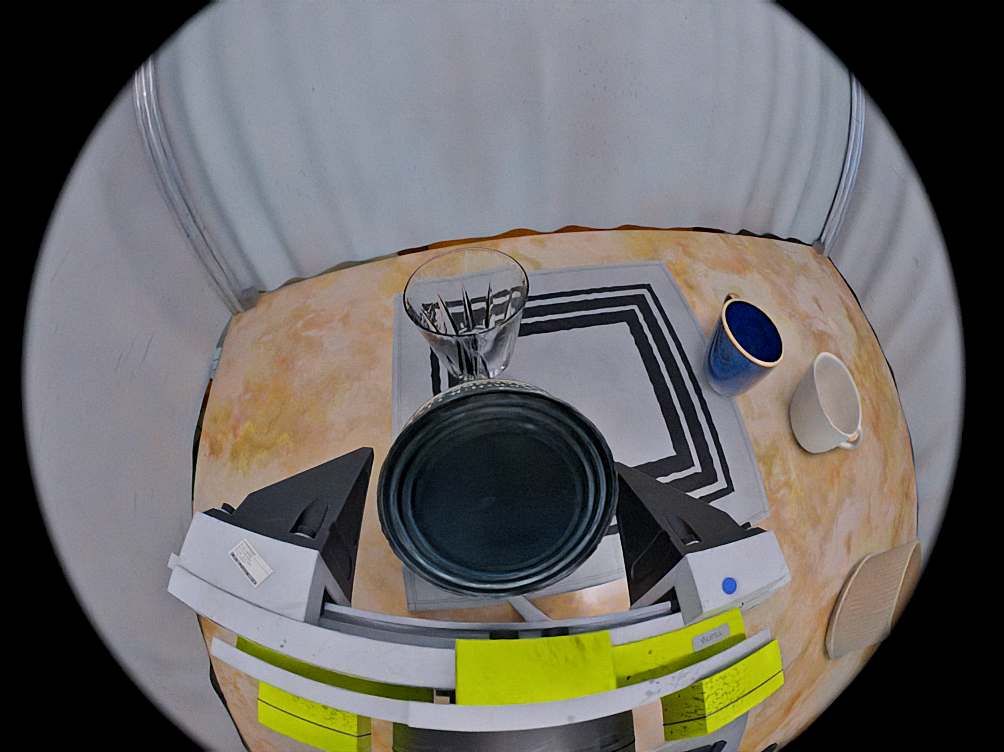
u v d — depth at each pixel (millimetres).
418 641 64
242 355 444
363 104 304
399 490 119
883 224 240
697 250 484
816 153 304
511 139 391
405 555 122
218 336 468
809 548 236
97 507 125
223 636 226
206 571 53
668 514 103
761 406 341
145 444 255
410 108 326
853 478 258
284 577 61
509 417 120
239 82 193
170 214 284
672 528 98
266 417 385
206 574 52
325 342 437
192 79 133
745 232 882
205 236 364
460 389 128
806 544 240
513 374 389
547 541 128
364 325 445
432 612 269
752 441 321
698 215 497
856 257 390
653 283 447
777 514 271
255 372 424
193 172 281
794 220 474
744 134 333
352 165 375
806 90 179
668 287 442
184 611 212
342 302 472
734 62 213
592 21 217
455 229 503
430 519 122
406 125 346
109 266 177
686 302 427
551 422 121
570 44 257
